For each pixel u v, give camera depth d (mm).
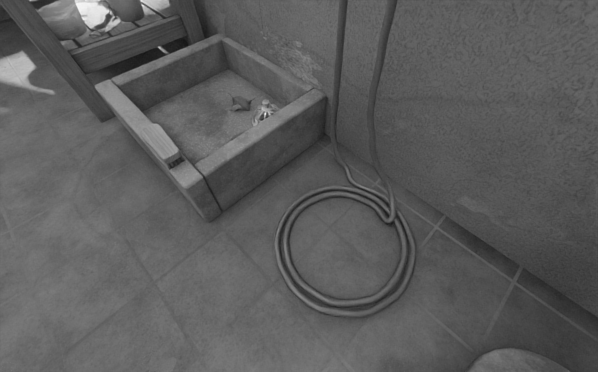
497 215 605
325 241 682
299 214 728
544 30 374
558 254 555
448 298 600
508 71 430
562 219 508
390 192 705
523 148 482
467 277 627
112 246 677
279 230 684
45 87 1072
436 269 638
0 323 577
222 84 986
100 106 916
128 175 810
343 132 834
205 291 612
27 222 718
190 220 719
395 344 549
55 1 772
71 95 1042
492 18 406
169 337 558
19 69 1147
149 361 534
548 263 584
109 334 562
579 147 424
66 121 954
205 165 611
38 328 571
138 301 600
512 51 412
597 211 459
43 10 769
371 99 563
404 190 772
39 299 605
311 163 833
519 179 520
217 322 574
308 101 743
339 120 813
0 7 1389
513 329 564
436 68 510
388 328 566
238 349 545
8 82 1092
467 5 418
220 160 620
